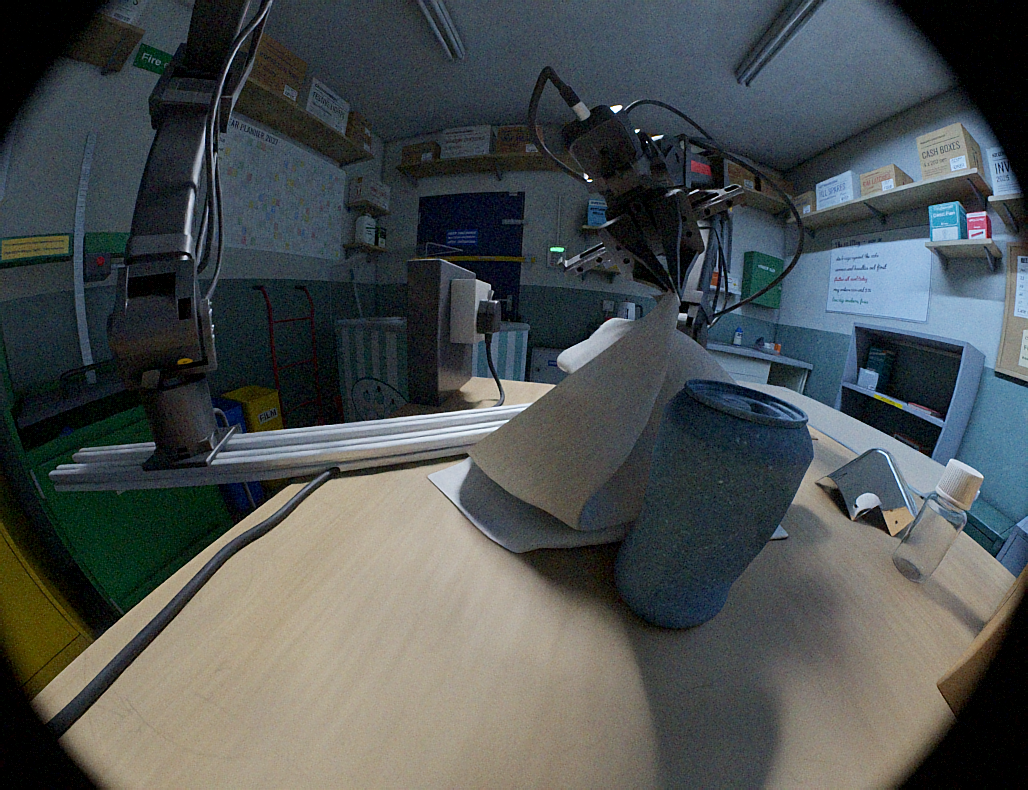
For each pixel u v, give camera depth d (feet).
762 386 4.055
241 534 0.408
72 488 0.284
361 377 4.728
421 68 3.890
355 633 0.311
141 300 0.331
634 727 0.195
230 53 0.247
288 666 0.233
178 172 0.356
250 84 2.051
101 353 1.760
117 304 0.283
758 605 0.324
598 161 0.579
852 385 3.136
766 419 0.227
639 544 0.363
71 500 0.863
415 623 0.347
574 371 0.551
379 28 2.550
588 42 2.954
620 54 3.097
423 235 7.879
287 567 0.392
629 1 1.789
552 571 0.462
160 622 0.186
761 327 6.667
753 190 4.865
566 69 3.846
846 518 0.463
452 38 2.895
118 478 0.388
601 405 0.519
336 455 0.687
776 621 0.282
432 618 0.359
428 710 0.225
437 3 2.082
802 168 4.129
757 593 0.349
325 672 0.243
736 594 0.360
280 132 3.632
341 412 6.977
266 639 0.257
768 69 2.002
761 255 5.678
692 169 0.900
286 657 0.244
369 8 2.024
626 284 7.268
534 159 6.073
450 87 4.654
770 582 0.363
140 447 0.509
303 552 0.434
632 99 4.430
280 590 0.344
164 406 0.436
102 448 0.427
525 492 0.576
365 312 8.363
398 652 0.297
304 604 0.334
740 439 0.238
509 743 0.191
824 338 4.589
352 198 6.369
